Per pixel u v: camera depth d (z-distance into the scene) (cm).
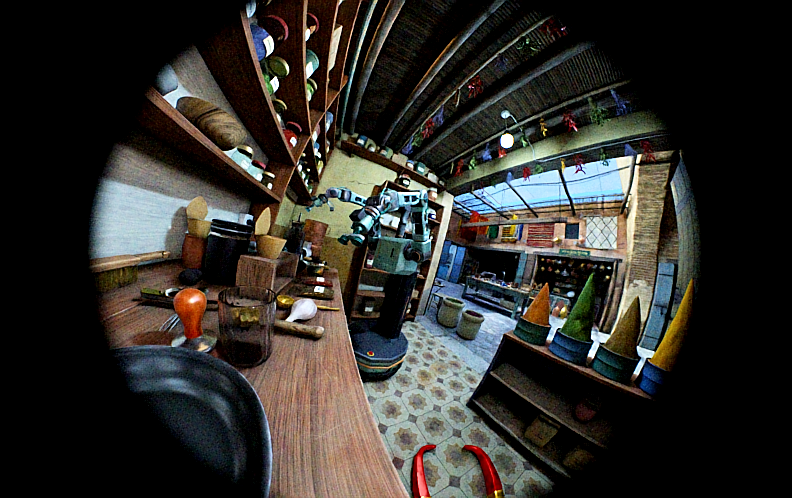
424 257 80.9
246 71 13.8
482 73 57.7
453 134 128.2
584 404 23.6
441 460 31.8
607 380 20.3
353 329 109.6
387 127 138.6
